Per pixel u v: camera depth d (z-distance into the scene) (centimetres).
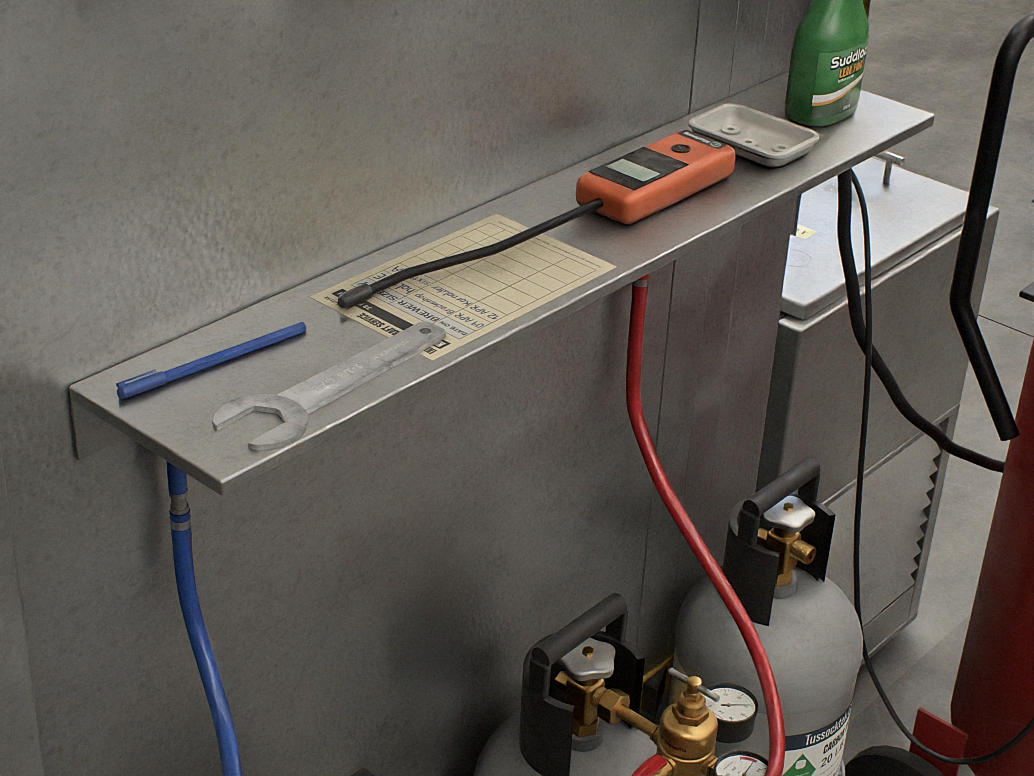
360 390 117.6
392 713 162.3
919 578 266.8
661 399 177.8
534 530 168.8
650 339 171.5
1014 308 367.2
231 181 120.9
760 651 163.5
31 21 103.6
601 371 166.9
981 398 335.6
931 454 252.3
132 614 130.2
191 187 118.3
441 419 150.3
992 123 186.8
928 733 223.8
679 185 142.8
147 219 116.4
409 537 153.5
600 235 138.9
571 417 166.0
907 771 221.9
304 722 152.2
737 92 166.1
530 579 171.8
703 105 162.5
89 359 117.3
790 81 158.5
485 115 139.0
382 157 131.7
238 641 141.0
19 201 108.0
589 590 181.7
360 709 158.0
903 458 245.3
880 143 157.2
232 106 118.3
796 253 216.6
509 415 157.9
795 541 184.3
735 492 198.8
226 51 116.0
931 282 227.4
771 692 160.4
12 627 108.6
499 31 136.3
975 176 190.6
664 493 168.7
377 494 147.5
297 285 130.0
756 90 166.5
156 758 138.8
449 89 134.5
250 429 112.9
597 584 182.5
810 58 155.9
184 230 119.3
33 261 110.6
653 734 159.2
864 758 226.5
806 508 183.9
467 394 151.8
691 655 188.1
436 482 153.3
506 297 129.4
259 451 110.8
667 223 141.2
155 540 129.0
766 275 184.6
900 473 247.0
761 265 182.9
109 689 131.5
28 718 112.8
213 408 114.9
